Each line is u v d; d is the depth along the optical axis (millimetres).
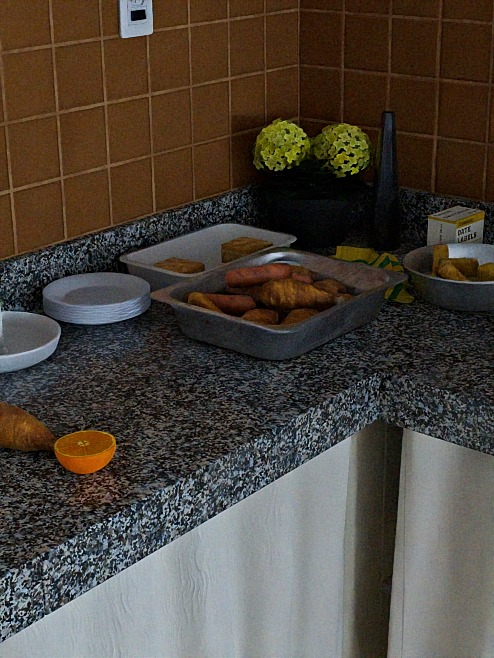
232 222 2237
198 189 2225
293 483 1717
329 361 1728
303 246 2246
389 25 2220
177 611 1562
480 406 1598
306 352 1762
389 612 2023
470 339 1802
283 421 1541
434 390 1638
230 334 1746
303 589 1777
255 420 1545
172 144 2145
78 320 1845
